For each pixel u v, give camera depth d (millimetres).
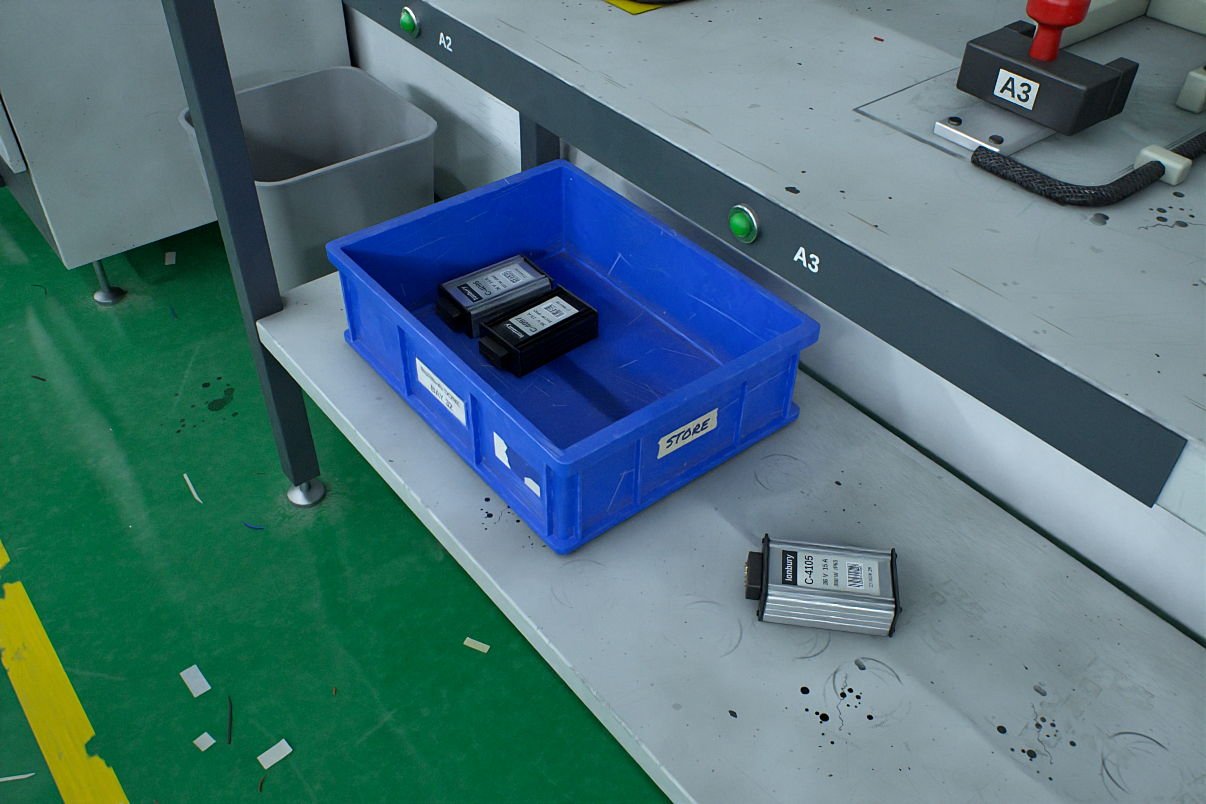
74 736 1102
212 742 1100
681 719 792
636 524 939
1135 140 474
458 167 1579
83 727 1110
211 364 1565
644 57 532
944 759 771
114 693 1143
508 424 872
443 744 1104
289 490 1363
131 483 1379
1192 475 329
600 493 900
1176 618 889
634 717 792
